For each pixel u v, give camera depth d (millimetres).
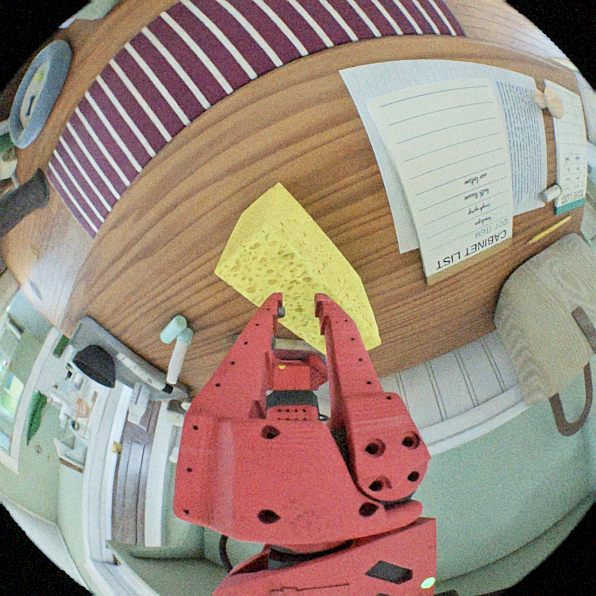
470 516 132
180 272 206
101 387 1183
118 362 348
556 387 97
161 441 532
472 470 193
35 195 518
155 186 143
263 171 145
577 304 102
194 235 179
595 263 82
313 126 122
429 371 359
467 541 95
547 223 145
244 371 70
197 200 157
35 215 690
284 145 132
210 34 341
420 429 292
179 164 134
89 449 699
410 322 268
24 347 1598
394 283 221
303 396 210
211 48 399
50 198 666
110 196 792
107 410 935
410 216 168
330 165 142
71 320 266
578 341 87
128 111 517
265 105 110
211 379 67
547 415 151
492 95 69
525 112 65
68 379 1607
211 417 52
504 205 140
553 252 155
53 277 1113
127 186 779
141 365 319
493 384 265
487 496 140
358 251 195
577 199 94
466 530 115
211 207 162
